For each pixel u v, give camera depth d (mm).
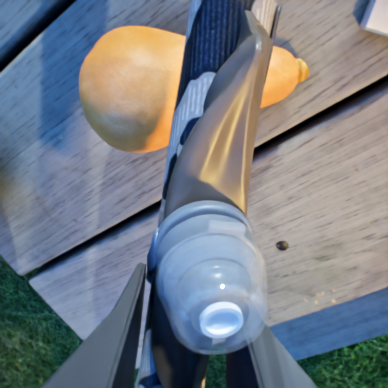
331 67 207
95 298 327
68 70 237
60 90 244
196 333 130
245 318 95
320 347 702
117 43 168
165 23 213
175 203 113
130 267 303
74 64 234
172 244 102
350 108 217
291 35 203
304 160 234
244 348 108
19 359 1667
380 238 248
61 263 318
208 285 92
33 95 249
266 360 99
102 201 278
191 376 128
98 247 300
